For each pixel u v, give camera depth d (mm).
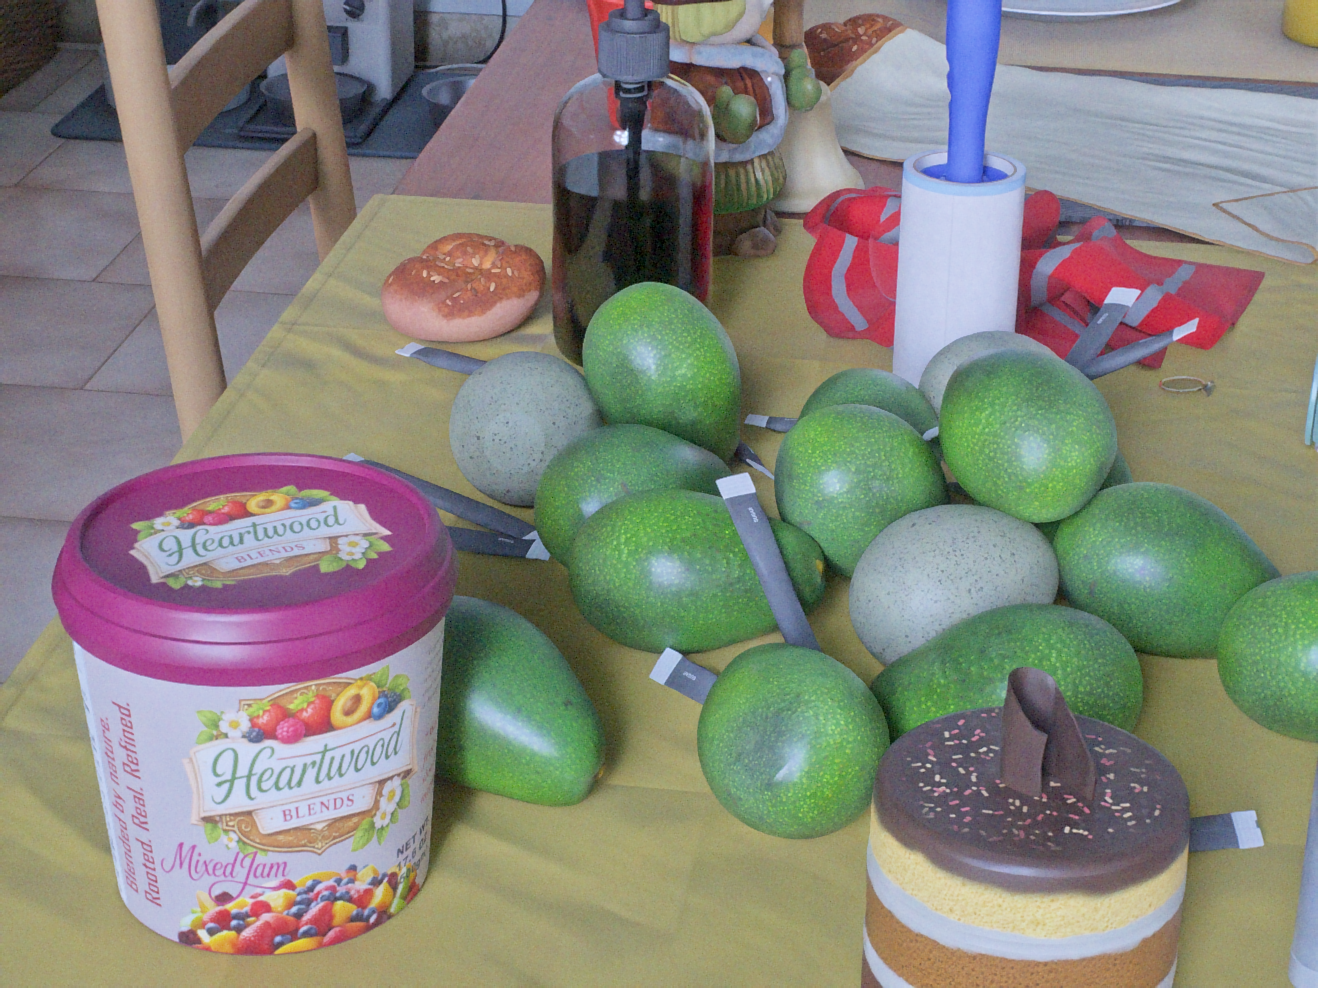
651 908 797
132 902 785
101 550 756
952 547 894
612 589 913
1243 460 1092
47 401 3019
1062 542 925
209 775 740
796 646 834
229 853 753
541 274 1198
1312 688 856
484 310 1179
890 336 1170
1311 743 888
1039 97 1528
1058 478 902
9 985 758
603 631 931
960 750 733
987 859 686
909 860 701
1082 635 836
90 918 788
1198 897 805
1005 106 1512
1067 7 1699
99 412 2993
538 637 844
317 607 722
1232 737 891
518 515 1037
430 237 1319
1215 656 928
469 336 1185
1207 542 911
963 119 1093
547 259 1293
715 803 850
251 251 1779
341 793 752
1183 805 710
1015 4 1669
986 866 686
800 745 791
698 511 915
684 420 1016
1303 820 845
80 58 4248
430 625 751
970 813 704
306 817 750
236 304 3295
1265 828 840
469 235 1219
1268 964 774
